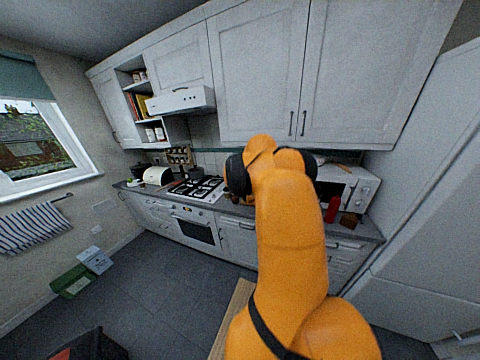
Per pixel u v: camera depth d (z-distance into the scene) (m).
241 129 0.881
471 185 0.350
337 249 0.746
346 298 0.852
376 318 0.811
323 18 0.500
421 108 0.493
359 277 0.770
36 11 0.665
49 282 1.108
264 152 0.253
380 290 0.681
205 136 1.349
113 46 1.030
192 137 1.415
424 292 0.582
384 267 0.601
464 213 0.387
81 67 1.140
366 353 0.152
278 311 0.153
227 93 0.797
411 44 0.449
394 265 0.575
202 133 1.345
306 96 0.656
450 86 0.397
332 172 0.775
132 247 1.679
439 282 0.530
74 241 1.249
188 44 0.732
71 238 1.226
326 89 0.612
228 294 1.151
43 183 1.093
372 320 0.837
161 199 1.221
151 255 1.560
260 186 0.192
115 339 0.888
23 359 0.794
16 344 0.858
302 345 0.156
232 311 0.465
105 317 1.006
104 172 1.431
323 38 0.533
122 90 1.091
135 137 1.319
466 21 0.515
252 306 0.185
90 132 1.273
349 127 0.655
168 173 1.429
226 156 1.374
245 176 0.229
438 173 0.414
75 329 0.937
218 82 0.778
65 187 1.156
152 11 0.757
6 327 0.907
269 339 0.148
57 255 1.145
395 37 0.455
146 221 1.662
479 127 0.329
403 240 0.513
